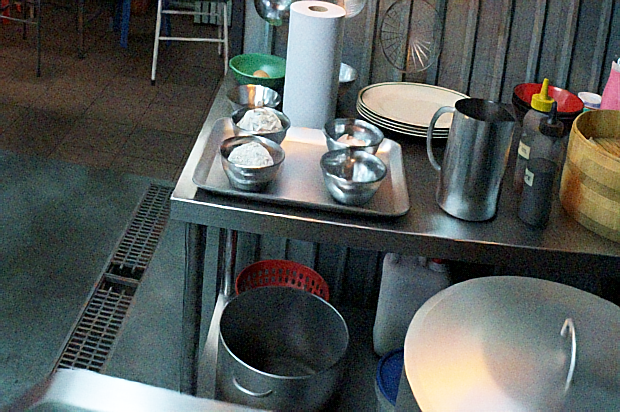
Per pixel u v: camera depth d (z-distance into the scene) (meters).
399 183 1.322
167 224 2.722
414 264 1.716
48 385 0.442
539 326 0.826
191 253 1.312
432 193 1.312
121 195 2.903
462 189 1.214
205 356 1.730
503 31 1.745
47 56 4.359
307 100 1.538
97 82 4.025
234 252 1.939
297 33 1.528
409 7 1.711
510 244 1.149
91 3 5.490
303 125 1.552
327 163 1.321
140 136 3.426
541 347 0.787
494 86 1.780
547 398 0.713
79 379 0.442
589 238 1.163
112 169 3.103
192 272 1.319
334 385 1.452
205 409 0.425
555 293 0.913
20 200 2.803
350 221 1.215
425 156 1.458
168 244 2.596
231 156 1.318
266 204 1.261
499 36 1.758
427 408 0.739
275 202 1.255
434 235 1.176
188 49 4.637
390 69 1.841
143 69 4.259
